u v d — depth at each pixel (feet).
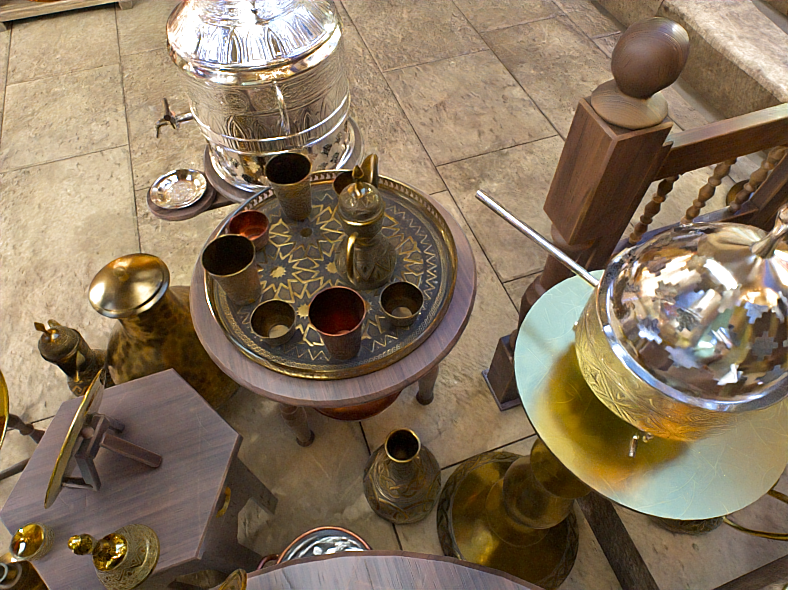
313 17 2.999
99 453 2.486
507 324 4.447
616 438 1.416
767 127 2.295
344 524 3.580
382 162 5.565
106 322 4.491
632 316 1.122
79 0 7.036
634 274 1.138
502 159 5.578
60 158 5.653
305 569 1.624
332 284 2.692
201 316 2.599
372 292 2.662
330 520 3.595
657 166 2.230
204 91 3.027
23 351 4.340
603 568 3.419
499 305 4.554
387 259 2.574
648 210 2.597
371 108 6.070
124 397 2.643
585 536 3.526
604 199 2.142
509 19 7.107
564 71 6.442
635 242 2.808
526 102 6.110
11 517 2.330
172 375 2.708
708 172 5.445
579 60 6.567
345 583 1.602
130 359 3.355
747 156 5.569
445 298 2.639
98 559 2.001
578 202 2.185
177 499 2.367
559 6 7.302
